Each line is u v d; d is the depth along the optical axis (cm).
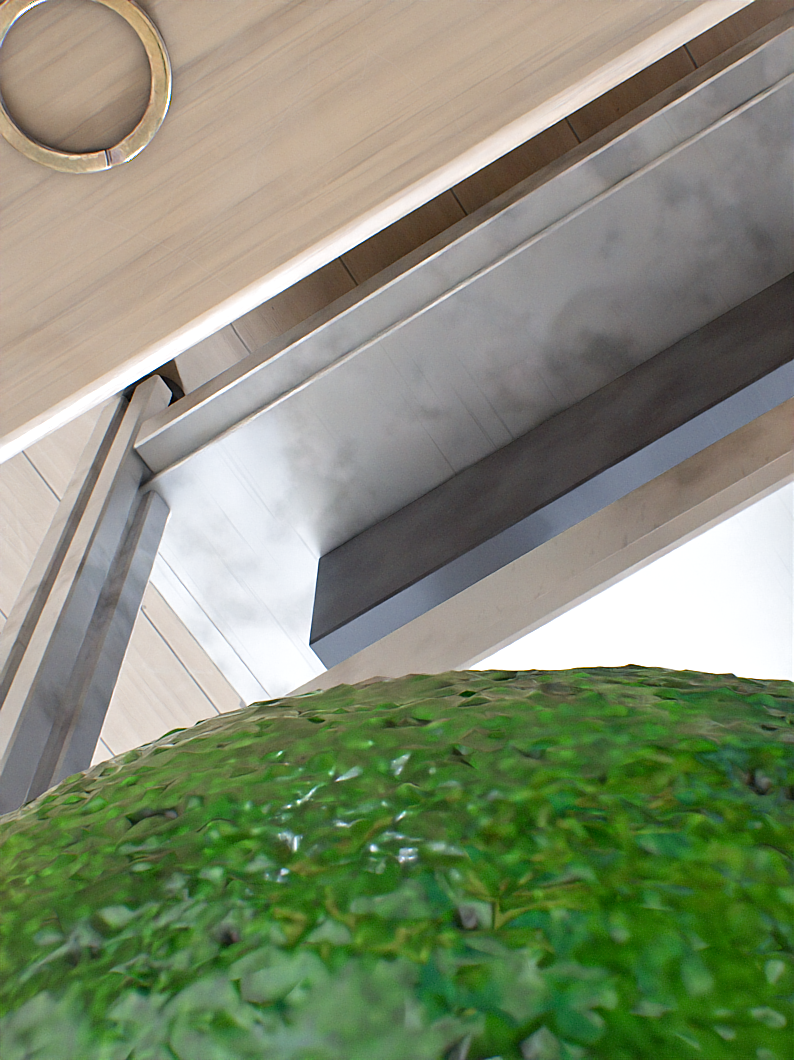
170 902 7.6
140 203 32.3
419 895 7.4
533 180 94.6
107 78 31.5
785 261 92.9
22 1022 7.4
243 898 7.5
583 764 8.0
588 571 52.3
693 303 93.7
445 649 54.2
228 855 7.8
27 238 32.5
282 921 7.4
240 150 31.9
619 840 7.6
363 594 91.0
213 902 7.5
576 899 7.3
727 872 7.5
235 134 31.8
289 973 7.2
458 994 7.0
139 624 117.8
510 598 54.4
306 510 98.2
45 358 33.4
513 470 92.9
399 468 97.3
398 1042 6.9
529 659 52.0
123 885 7.8
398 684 9.2
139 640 118.2
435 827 7.7
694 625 51.5
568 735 8.3
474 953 7.1
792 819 7.8
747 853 7.6
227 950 7.3
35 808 9.0
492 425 96.3
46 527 115.2
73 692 78.1
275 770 8.3
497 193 107.0
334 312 96.3
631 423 88.8
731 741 8.2
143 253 32.6
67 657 77.7
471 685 9.1
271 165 32.0
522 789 7.9
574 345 94.6
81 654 80.8
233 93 31.6
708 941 7.2
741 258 92.8
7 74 31.4
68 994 7.4
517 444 95.6
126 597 86.7
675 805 7.8
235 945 7.3
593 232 92.3
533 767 8.0
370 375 95.3
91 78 31.5
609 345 94.6
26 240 32.6
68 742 73.7
